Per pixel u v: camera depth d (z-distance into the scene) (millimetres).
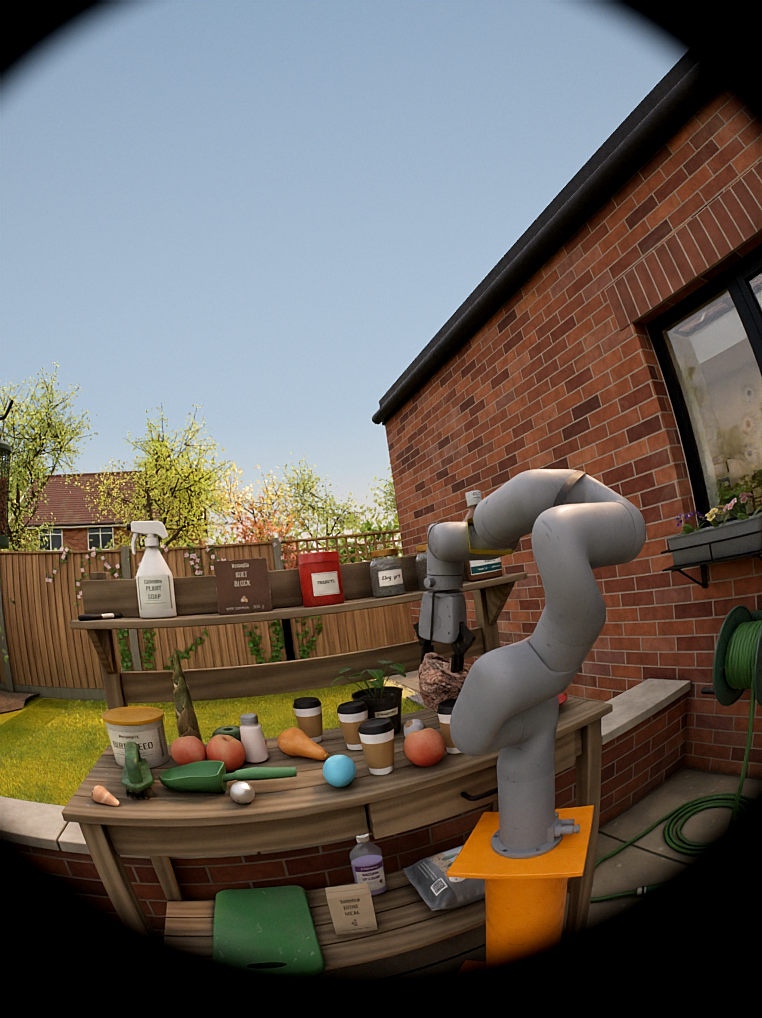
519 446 2770
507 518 648
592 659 2114
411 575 1192
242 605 978
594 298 2042
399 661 1150
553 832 517
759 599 1204
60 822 849
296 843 609
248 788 622
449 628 881
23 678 4082
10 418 10835
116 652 959
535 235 2247
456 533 844
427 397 3951
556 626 510
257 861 922
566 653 509
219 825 586
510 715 510
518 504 617
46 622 4401
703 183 1257
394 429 4690
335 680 985
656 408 1747
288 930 648
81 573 4702
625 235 1762
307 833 621
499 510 662
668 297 1599
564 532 492
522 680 507
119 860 507
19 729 2846
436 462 3855
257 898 787
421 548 1135
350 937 639
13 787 1722
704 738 1320
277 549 5455
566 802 1208
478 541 848
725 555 1228
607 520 513
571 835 525
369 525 7069
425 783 669
